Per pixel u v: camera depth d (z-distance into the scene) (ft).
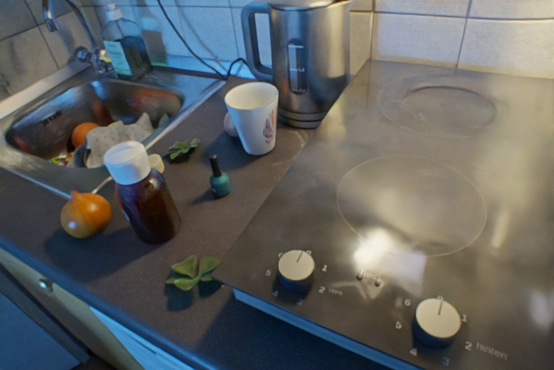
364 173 1.385
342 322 0.958
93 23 3.293
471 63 1.966
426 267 1.048
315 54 1.837
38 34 2.941
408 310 0.959
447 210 1.197
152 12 2.863
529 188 1.219
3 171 2.214
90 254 1.603
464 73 1.864
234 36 2.631
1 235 1.773
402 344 0.894
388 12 2.021
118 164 1.316
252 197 1.745
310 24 1.744
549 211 1.136
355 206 1.263
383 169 1.388
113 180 1.991
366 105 1.747
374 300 0.993
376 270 1.063
